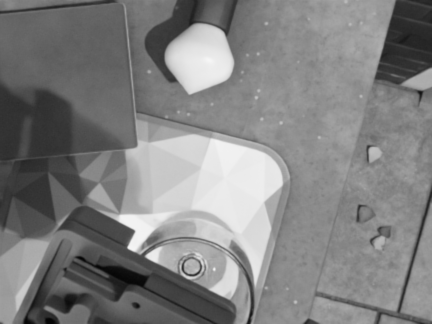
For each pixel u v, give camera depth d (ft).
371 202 4.512
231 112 1.730
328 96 1.732
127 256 0.784
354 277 4.495
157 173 1.715
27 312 0.851
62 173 1.714
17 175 1.714
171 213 1.712
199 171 1.715
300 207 1.723
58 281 0.815
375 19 1.738
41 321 0.848
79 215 0.809
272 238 1.711
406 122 4.531
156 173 1.715
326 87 1.733
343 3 1.739
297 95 1.732
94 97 1.686
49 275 0.823
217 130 1.728
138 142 1.717
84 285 0.762
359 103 1.732
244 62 1.734
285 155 1.727
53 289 0.822
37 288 0.826
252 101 1.731
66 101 1.687
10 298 1.704
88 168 1.715
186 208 1.712
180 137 1.718
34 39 1.695
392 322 4.490
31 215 1.711
